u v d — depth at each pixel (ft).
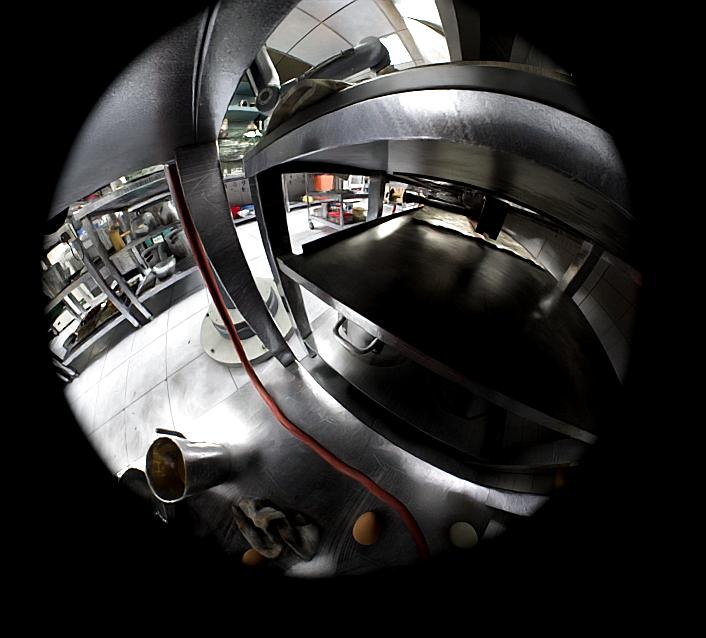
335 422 0.666
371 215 1.437
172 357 1.196
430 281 0.542
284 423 0.601
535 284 0.510
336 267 0.617
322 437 0.584
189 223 0.379
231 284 0.464
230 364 1.295
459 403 0.698
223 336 1.547
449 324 0.367
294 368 0.961
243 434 0.512
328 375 1.437
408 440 0.827
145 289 1.469
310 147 0.239
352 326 0.864
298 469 0.406
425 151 0.351
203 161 0.232
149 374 0.837
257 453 0.437
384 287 0.512
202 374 1.173
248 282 0.522
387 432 0.922
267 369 0.927
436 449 0.694
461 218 1.939
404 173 1.103
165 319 1.691
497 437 0.376
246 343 1.524
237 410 0.631
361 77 3.792
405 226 1.189
